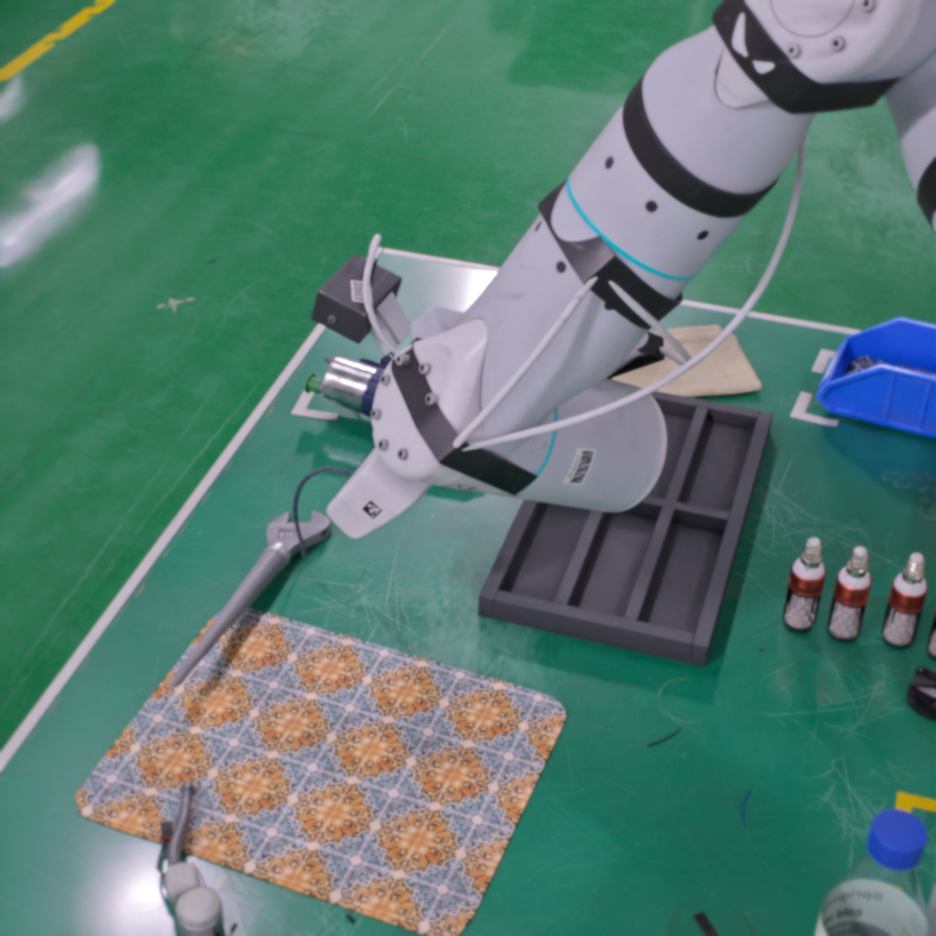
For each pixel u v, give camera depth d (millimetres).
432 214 3697
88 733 1292
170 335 3255
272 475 1574
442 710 1318
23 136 3989
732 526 1485
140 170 3850
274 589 1438
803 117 915
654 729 1307
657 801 1245
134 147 3951
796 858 1203
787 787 1260
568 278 989
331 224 3649
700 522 1506
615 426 1130
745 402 1693
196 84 4264
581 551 1452
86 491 2834
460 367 1039
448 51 4479
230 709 1314
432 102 4200
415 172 3869
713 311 1842
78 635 2534
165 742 1283
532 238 1013
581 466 1116
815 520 1533
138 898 1162
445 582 1450
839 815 1237
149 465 2899
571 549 1479
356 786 1249
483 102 4206
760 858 1202
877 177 3895
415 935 1140
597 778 1263
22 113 4097
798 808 1242
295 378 1713
